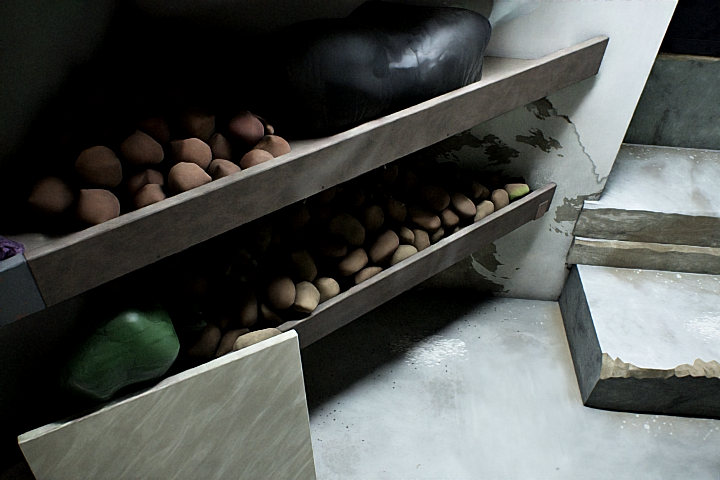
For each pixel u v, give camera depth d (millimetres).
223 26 1495
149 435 1119
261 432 1257
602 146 1667
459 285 2053
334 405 1744
